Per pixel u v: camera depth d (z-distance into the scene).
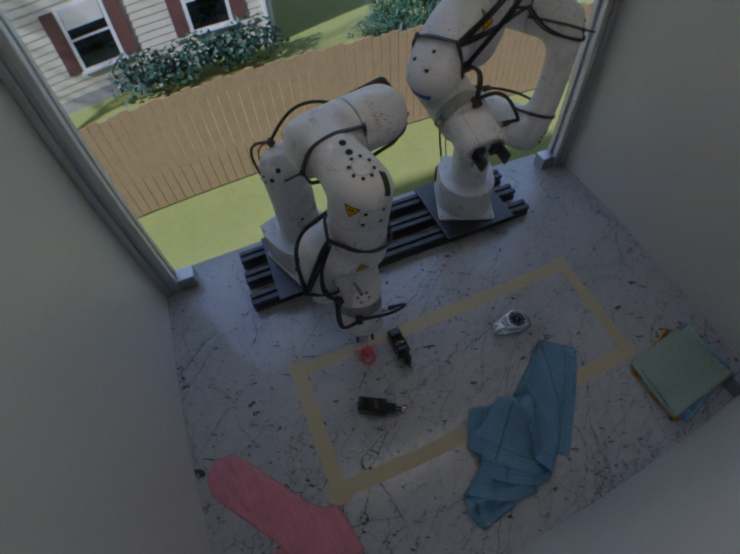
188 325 0.813
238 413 0.706
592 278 0.848
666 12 0.612
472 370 0.741
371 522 0.600
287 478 0.641
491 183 0.866
